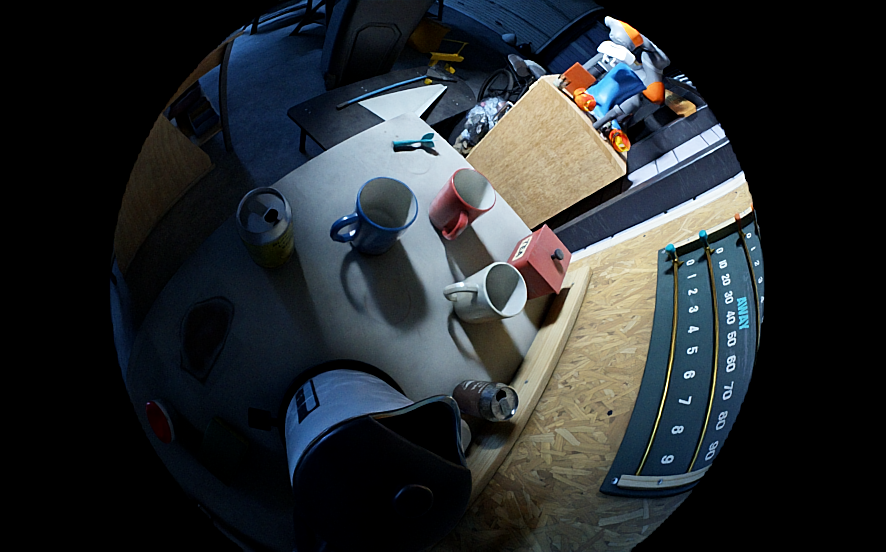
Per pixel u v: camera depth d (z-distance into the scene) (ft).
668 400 0.595
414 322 1.294
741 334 0.385
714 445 0.245
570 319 1.467
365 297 1.219
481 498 0.946
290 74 4.395
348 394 0.609
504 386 1.026
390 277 1.297
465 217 1.237
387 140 1.497
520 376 1.418
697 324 0.663
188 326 0.804
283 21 4.658
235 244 0.992
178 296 0.802
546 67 11.961
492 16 10.225
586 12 5.922
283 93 4.225
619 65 1.923
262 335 0.973
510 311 1.262
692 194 1.472
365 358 1.150
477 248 1.576
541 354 1.423
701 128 1.517
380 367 1.168
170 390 0.666
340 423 0.436
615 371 0.973
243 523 0.585
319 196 1.230
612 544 0.312
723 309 0.549
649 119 3.108
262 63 4.068
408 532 0.382
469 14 10.746
